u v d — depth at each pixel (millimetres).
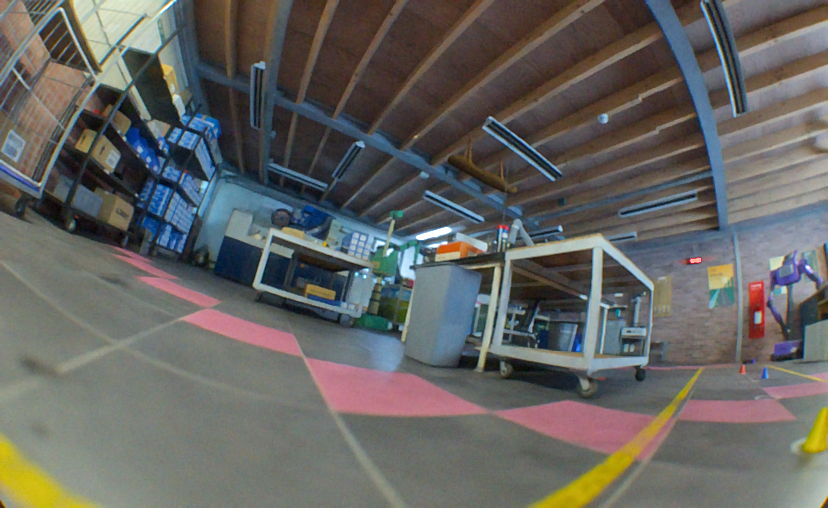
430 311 1643
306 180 5919
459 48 2481
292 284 5490
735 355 2340
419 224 7964
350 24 2384
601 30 1721
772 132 1261
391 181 5808
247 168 6580
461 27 2061
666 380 1369
